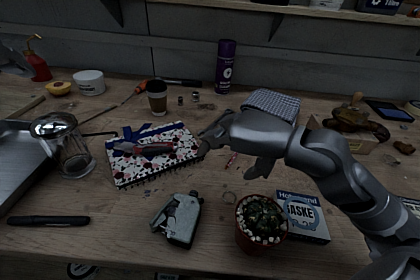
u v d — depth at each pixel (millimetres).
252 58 809
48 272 842
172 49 809
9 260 865
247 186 435
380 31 713
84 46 827
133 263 304
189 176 445
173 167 455
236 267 309
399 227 223
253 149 253
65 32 774
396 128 675
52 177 416
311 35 738
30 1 732
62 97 675
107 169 444
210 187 426
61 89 648
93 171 436
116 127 566
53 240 320
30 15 763
